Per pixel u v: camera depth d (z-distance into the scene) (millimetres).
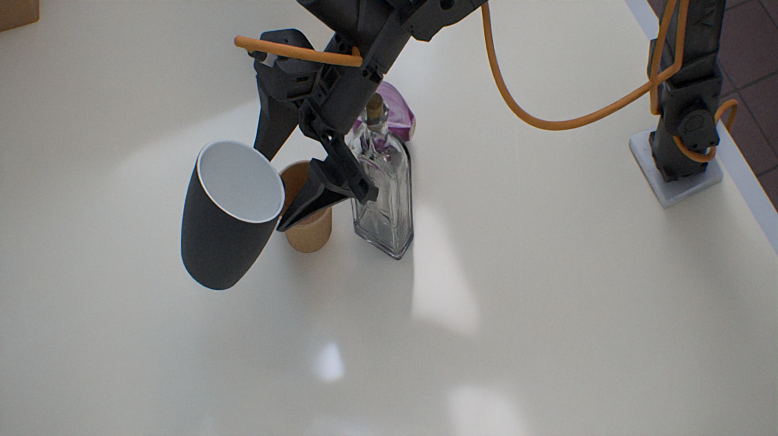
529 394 902
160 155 1062
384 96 1023
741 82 2170
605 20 1135
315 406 905
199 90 1107
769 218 990
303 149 1058
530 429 884
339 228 1004
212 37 1148
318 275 977
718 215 991
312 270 980
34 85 1123
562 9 1146
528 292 956
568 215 1000
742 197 1001
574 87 1085
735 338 920
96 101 1106
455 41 1128
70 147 1074
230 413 905
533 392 902
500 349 926
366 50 775
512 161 1037
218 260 792
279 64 719
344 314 953
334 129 794
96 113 1097
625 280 958
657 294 948
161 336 949
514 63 1107
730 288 948
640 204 1003
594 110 1067
